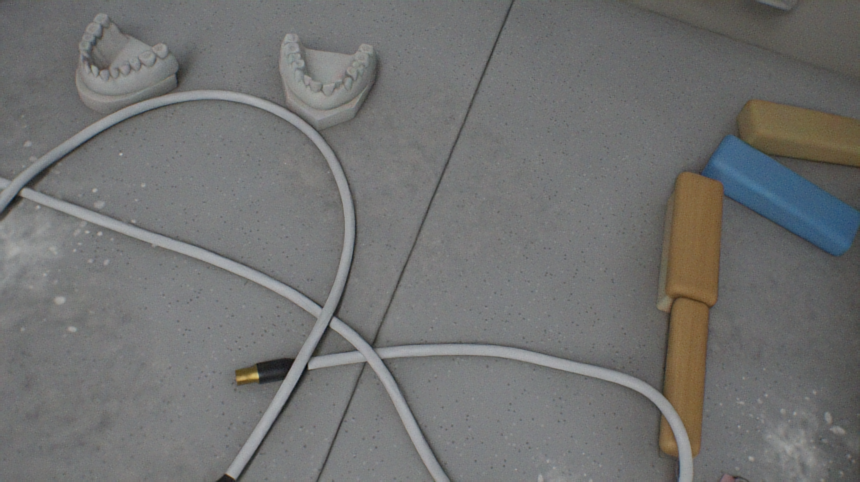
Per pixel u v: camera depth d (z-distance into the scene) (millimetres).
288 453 441
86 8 598
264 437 443
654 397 451
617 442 471
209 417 445
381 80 600
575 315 514
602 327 512
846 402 507
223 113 562
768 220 579
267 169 541
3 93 545
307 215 526
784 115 605
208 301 483
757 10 661
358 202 537
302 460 440
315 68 576
